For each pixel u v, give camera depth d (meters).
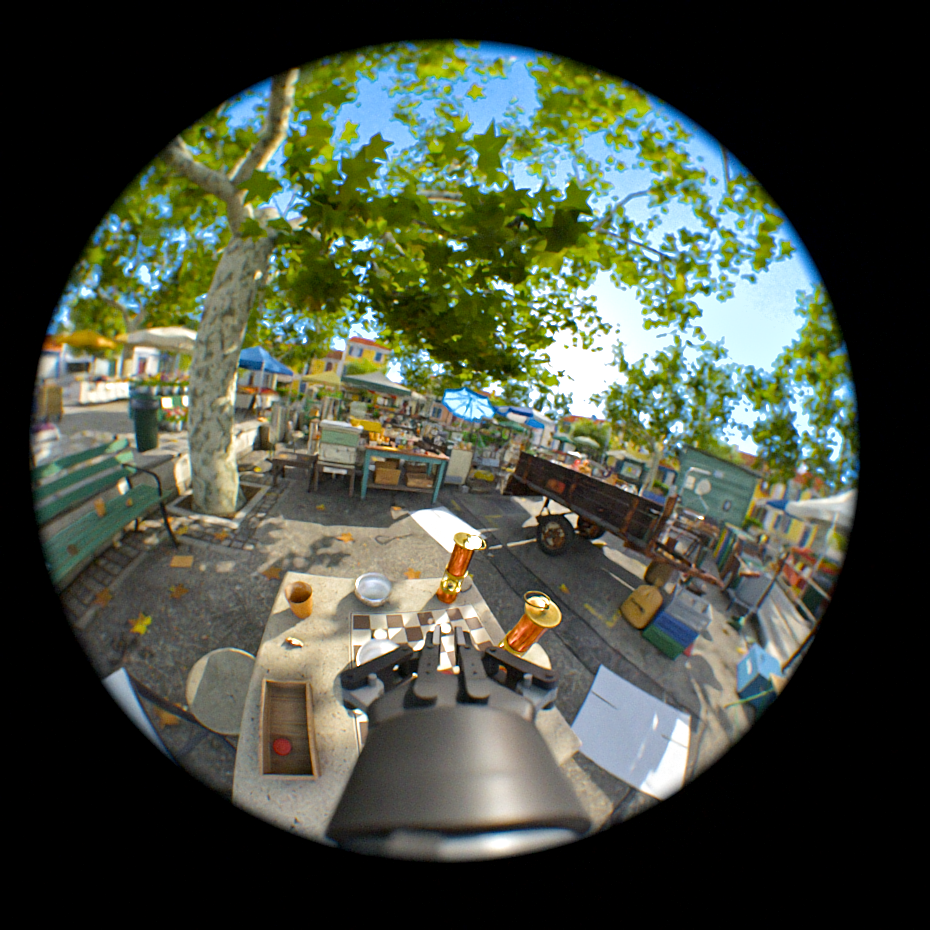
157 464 0.742
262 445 3.089
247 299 1.013
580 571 1.841
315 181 0.318
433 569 1.627
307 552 1.345
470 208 0.672
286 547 1.290
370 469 3.198
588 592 1.478
